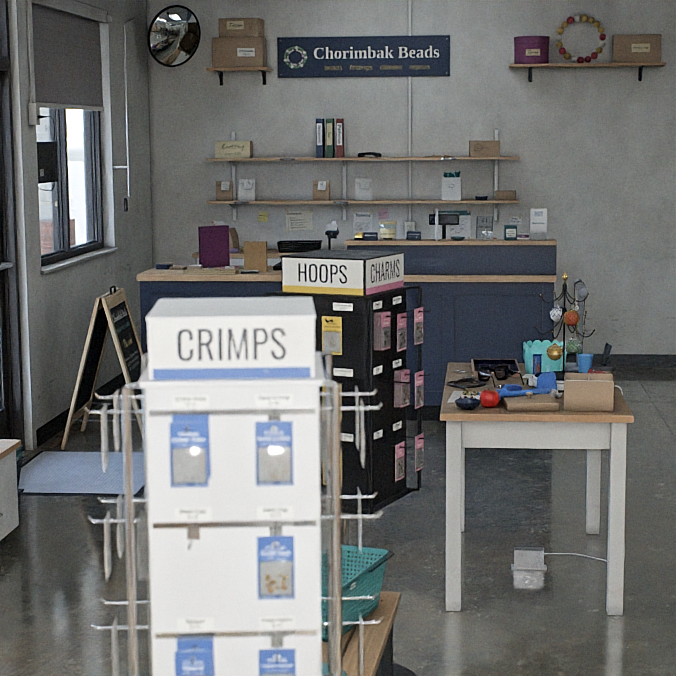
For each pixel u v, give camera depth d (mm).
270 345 2508
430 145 10954
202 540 2545
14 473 6319
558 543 6335
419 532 6524
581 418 5274
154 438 2516
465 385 5868
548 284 8852
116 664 2662
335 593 2533
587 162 10858
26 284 8161
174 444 2441
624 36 10460
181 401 2509
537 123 10854
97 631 5255
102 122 9991
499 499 7100
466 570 5954
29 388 8244
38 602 5586
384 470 4515
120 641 5149
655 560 6074
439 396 9014
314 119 11012
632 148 10811
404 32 10856
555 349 5733
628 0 10667
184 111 11100
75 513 6895
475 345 8959
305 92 10990
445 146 10944
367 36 10874
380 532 6529
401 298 4558
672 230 10866
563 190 10904
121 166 10039
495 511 6876
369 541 6386
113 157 10058
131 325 8678
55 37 8839
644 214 10870
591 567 5983
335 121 10998
